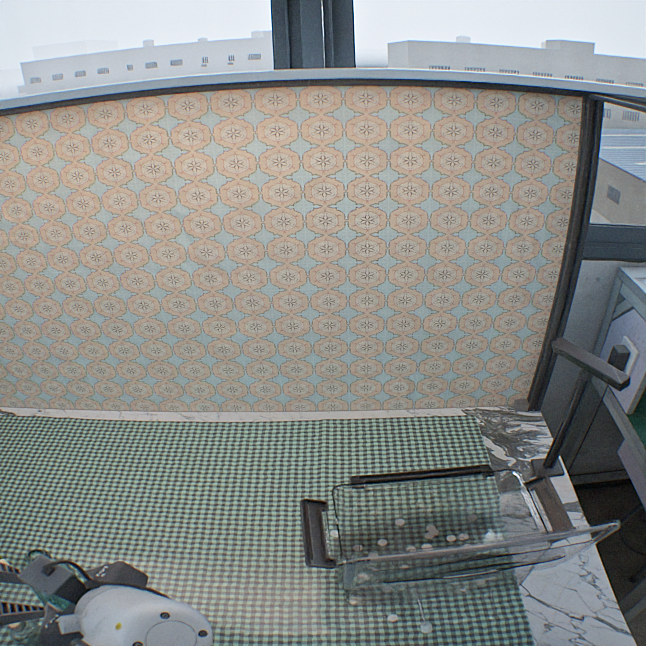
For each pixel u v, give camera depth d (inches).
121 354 49.41
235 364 50.17
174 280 44.56
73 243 42.15
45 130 35.86
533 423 51.29
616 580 60.64
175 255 43.10
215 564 37.24
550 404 65.39
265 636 31.19
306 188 39.73
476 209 40.78
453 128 36.67
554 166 38.32
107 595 16.00
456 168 38.68
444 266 43.95
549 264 43.78
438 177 39.16
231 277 44.46
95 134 36.38
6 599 32.82
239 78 25.30
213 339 48.37
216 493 44.17
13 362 50.10
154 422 52.54
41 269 43.59
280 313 46.70
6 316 46.60
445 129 36.74
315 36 39.25
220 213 40.90
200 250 42.87
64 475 45.40
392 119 36.31
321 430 51.35
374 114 36.08
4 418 52.42
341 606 33.69
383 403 53.39
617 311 53.37
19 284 44.46
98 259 43.16
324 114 36.08
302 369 50.58
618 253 52.15
